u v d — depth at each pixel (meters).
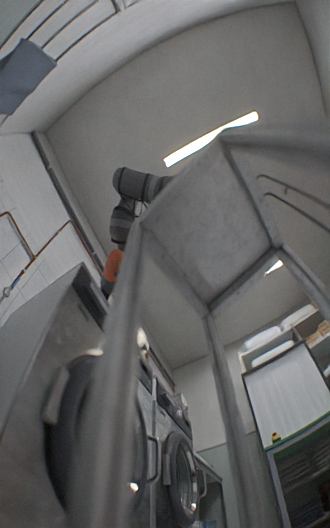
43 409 0.344
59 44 0.781
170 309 2.802
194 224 0.587
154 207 0.528
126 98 1.703
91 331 0.641
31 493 0.230
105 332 0.270
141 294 0.344
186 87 1.653
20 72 0.412
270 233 0.554
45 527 0.210
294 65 1.412
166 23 1.153
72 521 0.096
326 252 2.400
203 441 2.232
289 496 1.218
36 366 0.383
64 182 1.966
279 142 0.213
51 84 1.109
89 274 0.744
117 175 0.970
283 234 2.304
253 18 1.248
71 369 0.460
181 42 1.447
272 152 0.249
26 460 0.259
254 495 0.256
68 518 0.100
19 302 1.011
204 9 1.099
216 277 0.665
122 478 0.131
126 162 1.986
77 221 1.922
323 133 0.132
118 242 1.063
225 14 1.261
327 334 1.825
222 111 1.740
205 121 1.796
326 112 1.565
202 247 0.618
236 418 0.391
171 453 0.761
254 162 1.949
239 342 3.053
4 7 0.335
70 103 1.631
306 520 0.801
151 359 2.690
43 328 0.476
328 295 0.363
